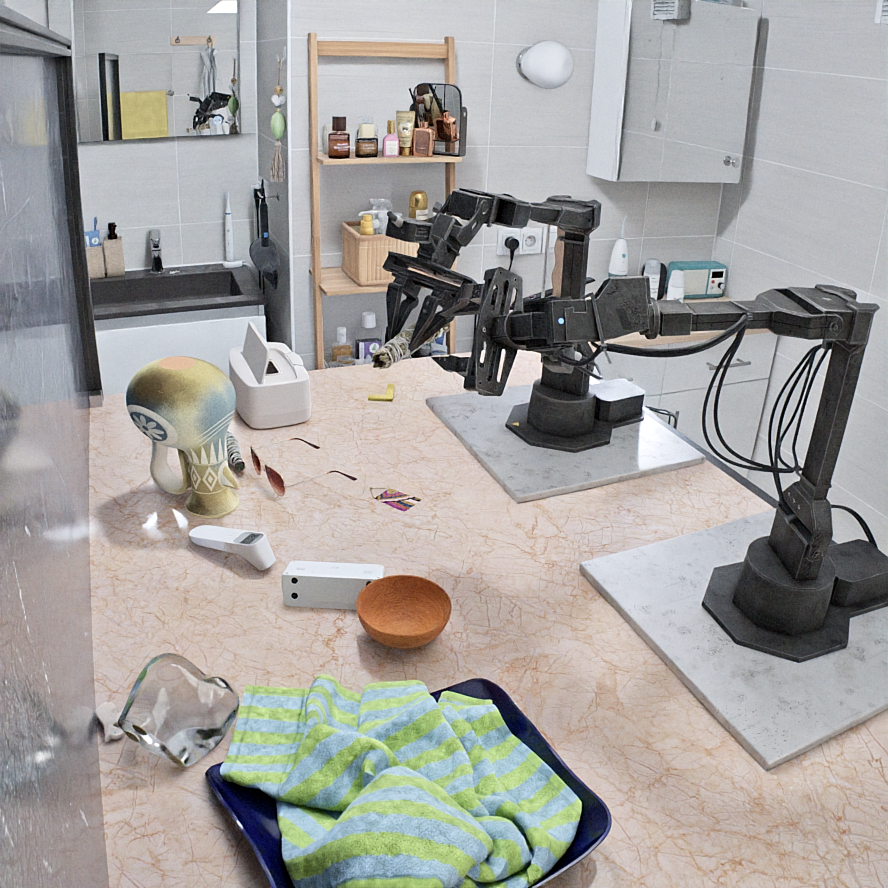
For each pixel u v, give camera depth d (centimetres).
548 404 143.7
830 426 86.7
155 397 111.8
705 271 254.6
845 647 91.1
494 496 129.3
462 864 57.0
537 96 224.0
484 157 225.8
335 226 218.7
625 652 94.4
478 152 224.6
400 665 92.1
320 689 83.8
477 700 85.4
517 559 113.0
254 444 144.0
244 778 72.4
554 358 86.8
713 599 100.3
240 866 65.4
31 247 81.9
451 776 71.5
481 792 71.9
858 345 80.3
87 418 144.9
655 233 256.2
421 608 99.5
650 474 136.3
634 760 78.1
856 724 80.4
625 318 80.7
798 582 91.7
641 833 69.3
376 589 99.4
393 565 111.1
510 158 228.6
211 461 118.4
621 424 151.0
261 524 119.7
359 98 207.2
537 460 138.0
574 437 144.6
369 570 104.9
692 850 67.1
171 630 96.0
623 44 210.8
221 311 229.4
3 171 64.3
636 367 224.1
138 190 247.6
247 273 253.8
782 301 81.7
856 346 80.7
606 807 67.9
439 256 102.3
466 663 92.7
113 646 92.4
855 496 215.6
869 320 78.1
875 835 66.9
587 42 222.5
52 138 118.4
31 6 214.5
